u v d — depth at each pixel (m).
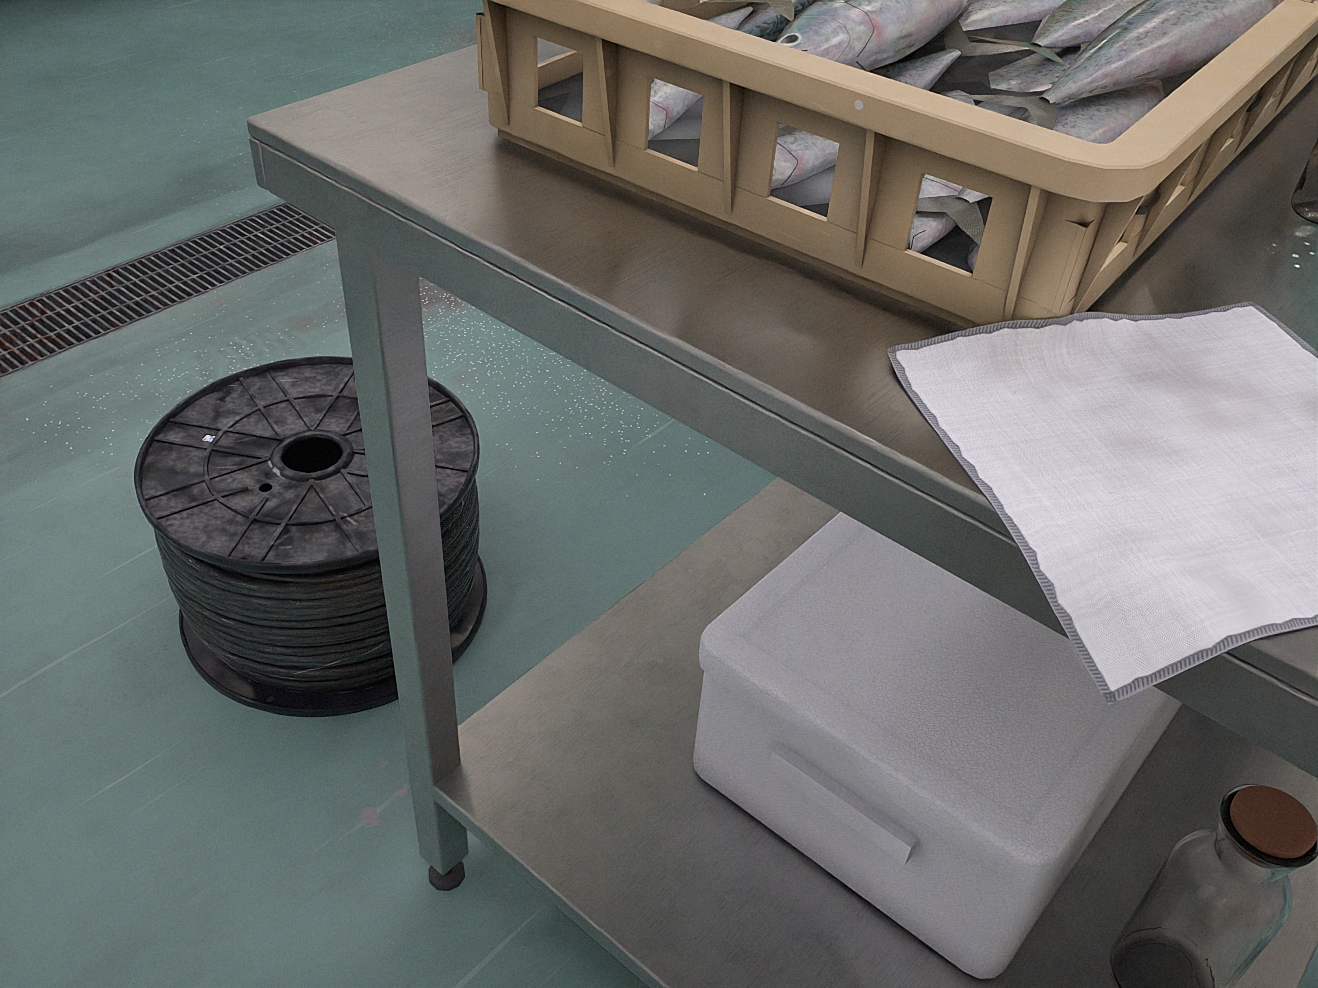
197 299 2.107
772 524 1.430
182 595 1.364
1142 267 0.625
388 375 0.809
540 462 1.811
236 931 1.209
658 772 1.146
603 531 1.699
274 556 1.274
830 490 0.527
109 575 1.581
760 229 0.612
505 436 1.855
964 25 0.841
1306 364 0.559
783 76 0.537
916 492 0.494
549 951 1.211
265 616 1.311
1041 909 1.001
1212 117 0.521
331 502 1.346
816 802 1.027
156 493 1.337
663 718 1.196
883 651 1.016
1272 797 0.863
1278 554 0.454
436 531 0.935
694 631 1.290
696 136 0.678
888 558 1.106
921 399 0.520
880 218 0.564
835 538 1.119
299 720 1.416
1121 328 0.567
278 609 1.305
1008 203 0.519
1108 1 0.824
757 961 1.004
